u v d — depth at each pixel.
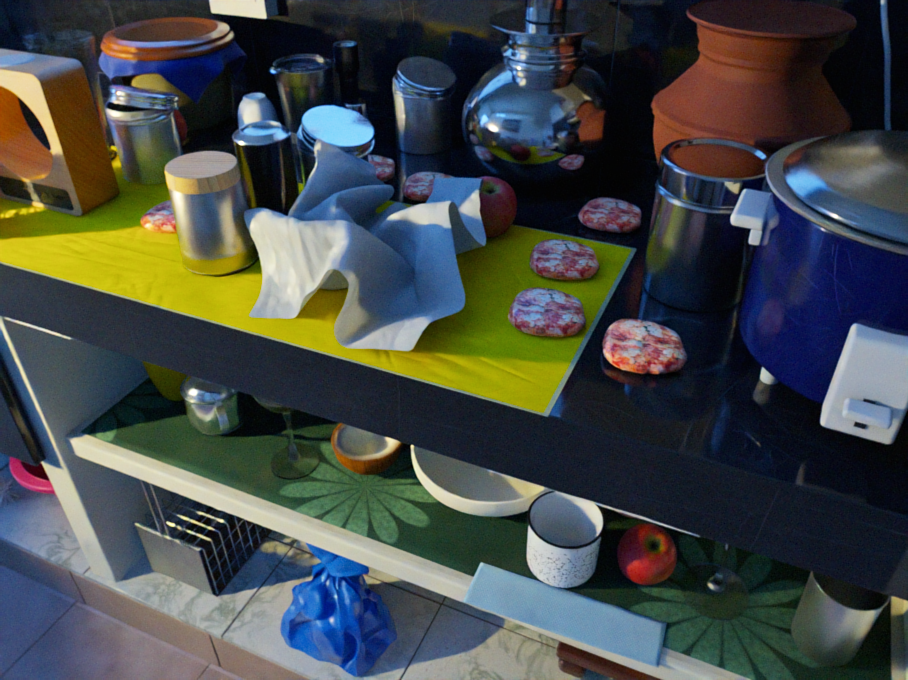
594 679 1.154
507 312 0.767
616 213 0.919
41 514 1.424
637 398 0.658
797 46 0.757
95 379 1.147
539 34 0.865
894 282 0.520
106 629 1.349
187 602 1.267
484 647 1.198
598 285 0.809
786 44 0.755
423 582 0.931
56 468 1.149
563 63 0.902
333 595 1.139
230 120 1.233
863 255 0.524
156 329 0.808
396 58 1.178
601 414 0.641
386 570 0.951
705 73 0.825
